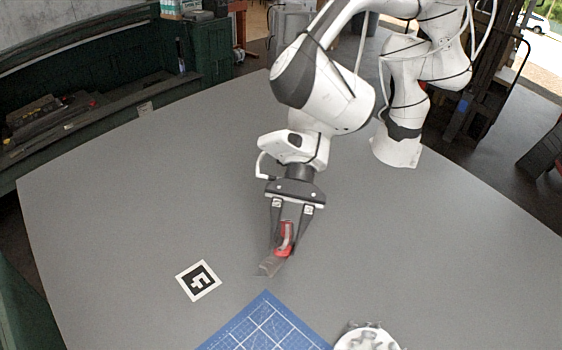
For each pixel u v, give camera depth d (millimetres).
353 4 330
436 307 502
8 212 1872
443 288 530
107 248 654
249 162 850
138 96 2051
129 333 511
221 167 839
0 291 504
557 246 549
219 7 1975
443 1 433
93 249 653
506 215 651
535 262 530
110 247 656
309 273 591
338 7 332
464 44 1740
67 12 2372
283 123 991
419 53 584
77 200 771
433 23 487
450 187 744
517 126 2521
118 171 849
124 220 714
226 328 515
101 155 912
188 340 502
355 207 711
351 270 588
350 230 662
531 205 1671
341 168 817
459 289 522
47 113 1834
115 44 2260
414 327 481
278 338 496
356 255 613
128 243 664
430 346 448
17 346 430
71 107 1914
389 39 631
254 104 1092
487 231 620
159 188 789
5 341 430
